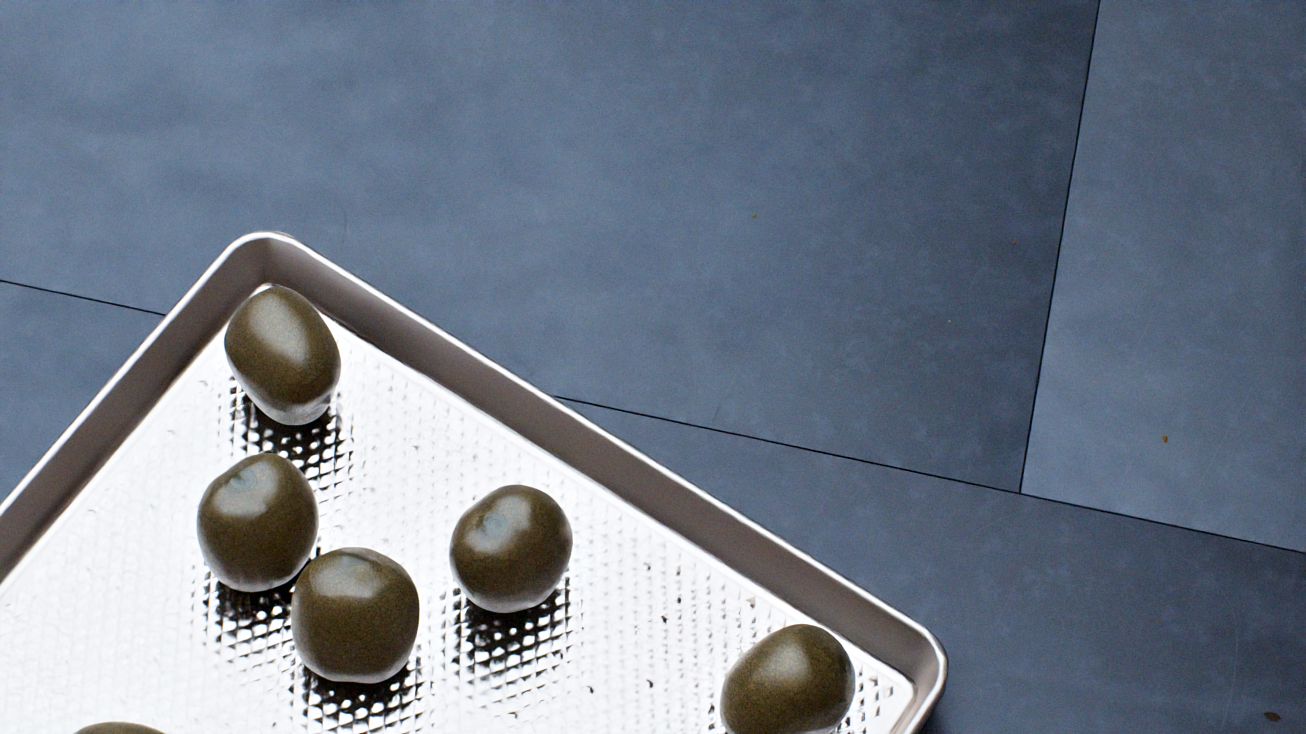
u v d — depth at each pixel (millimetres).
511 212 1292
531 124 1317
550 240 1285
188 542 1204
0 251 1275
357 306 1249
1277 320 1274
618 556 1206
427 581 1198
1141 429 1245
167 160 1301
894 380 1254
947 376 1255
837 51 1342
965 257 1287
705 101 1326
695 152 1311
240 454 1225
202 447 1227
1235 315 1275
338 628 1141
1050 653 1190
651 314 1267
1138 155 1317
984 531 1218
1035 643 1192
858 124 1322
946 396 1250
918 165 1311
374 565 1148
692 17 1350
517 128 1315
